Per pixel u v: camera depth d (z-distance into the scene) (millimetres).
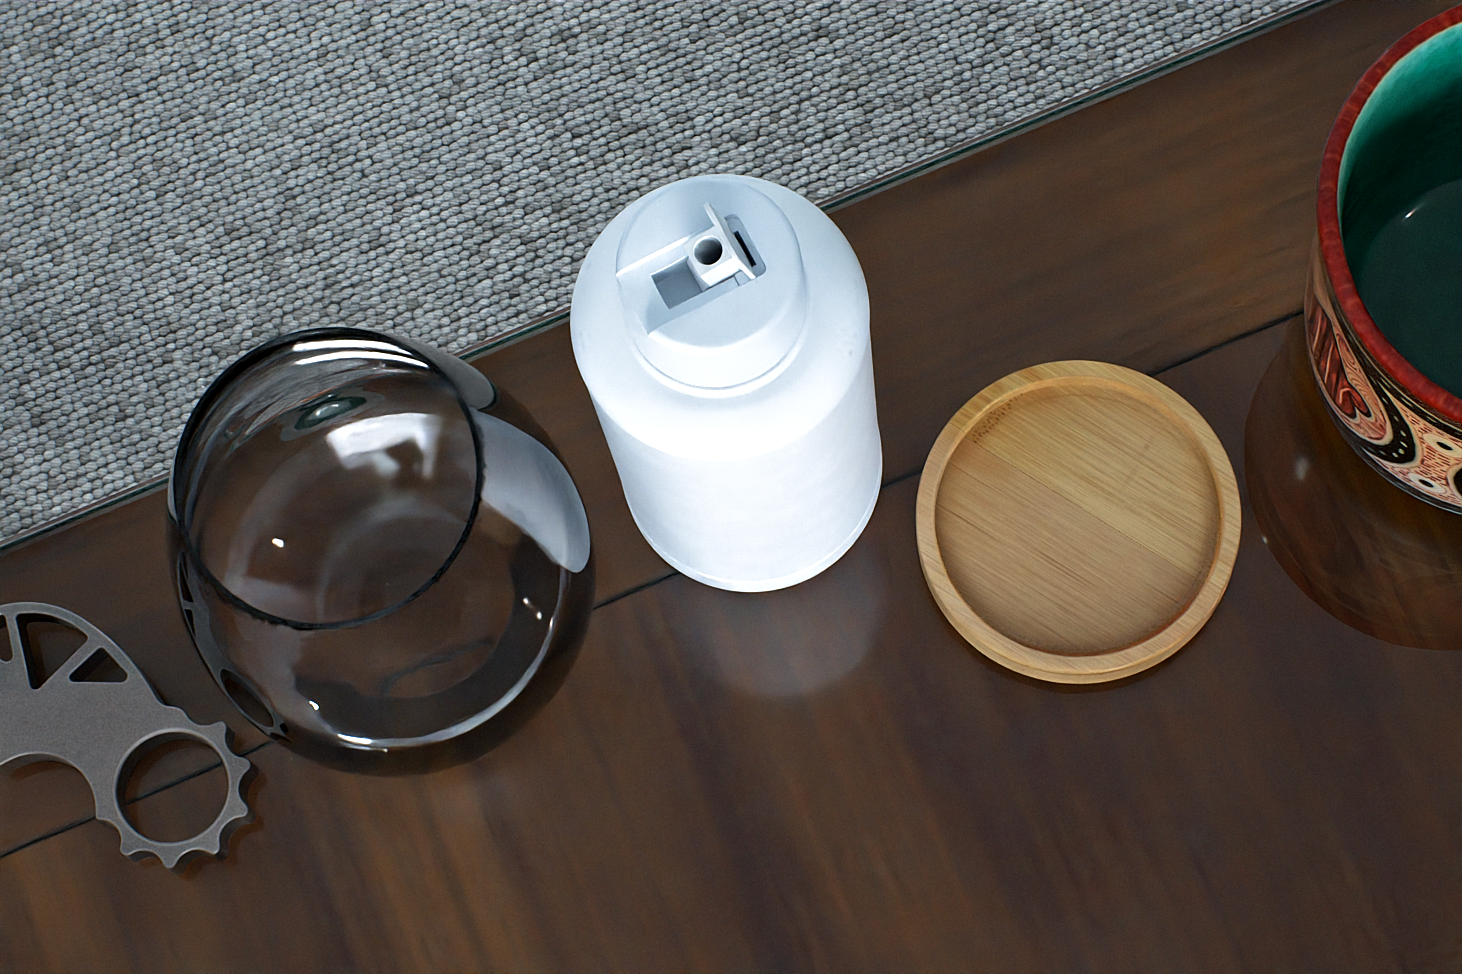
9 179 1404
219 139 1403
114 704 764
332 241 1389
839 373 662
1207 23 1391
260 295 1385
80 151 1405
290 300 1384
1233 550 757
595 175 1390
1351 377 714
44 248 1396
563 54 1404
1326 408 755
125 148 1405
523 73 1403
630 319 646
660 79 1399
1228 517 759
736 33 1402
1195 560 761
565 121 1396
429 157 1396
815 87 1394
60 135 1408
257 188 1397
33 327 1387
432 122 1400
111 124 1408
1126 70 1388
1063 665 753
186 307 1386
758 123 1391
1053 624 760
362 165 1397
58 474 1371
